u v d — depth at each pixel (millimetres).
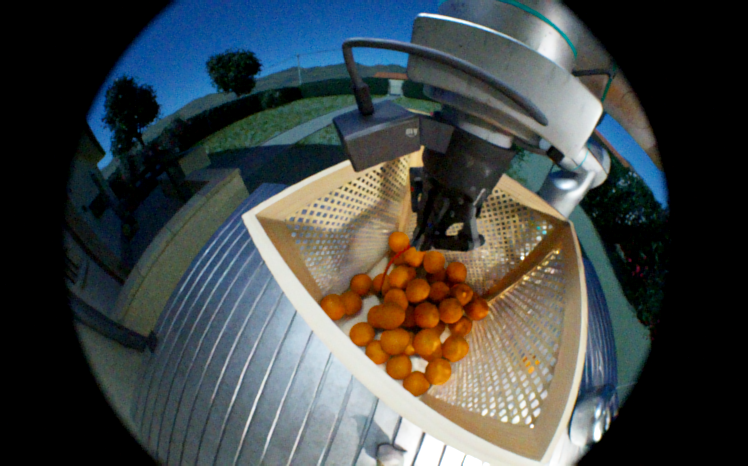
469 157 93
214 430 126
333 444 171
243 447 127
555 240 156
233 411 179
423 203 180
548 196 286
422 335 246
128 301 340
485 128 77
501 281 280
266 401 216
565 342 61
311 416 210
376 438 183
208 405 166
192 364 223
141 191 2413
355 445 172
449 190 142
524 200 180
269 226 147
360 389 254
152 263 563
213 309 333
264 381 246
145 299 489
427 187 162
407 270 336
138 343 301
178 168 1182
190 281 376
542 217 166
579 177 187
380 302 371
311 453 151
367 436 187
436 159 114
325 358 294
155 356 182
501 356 141
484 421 76
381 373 61
